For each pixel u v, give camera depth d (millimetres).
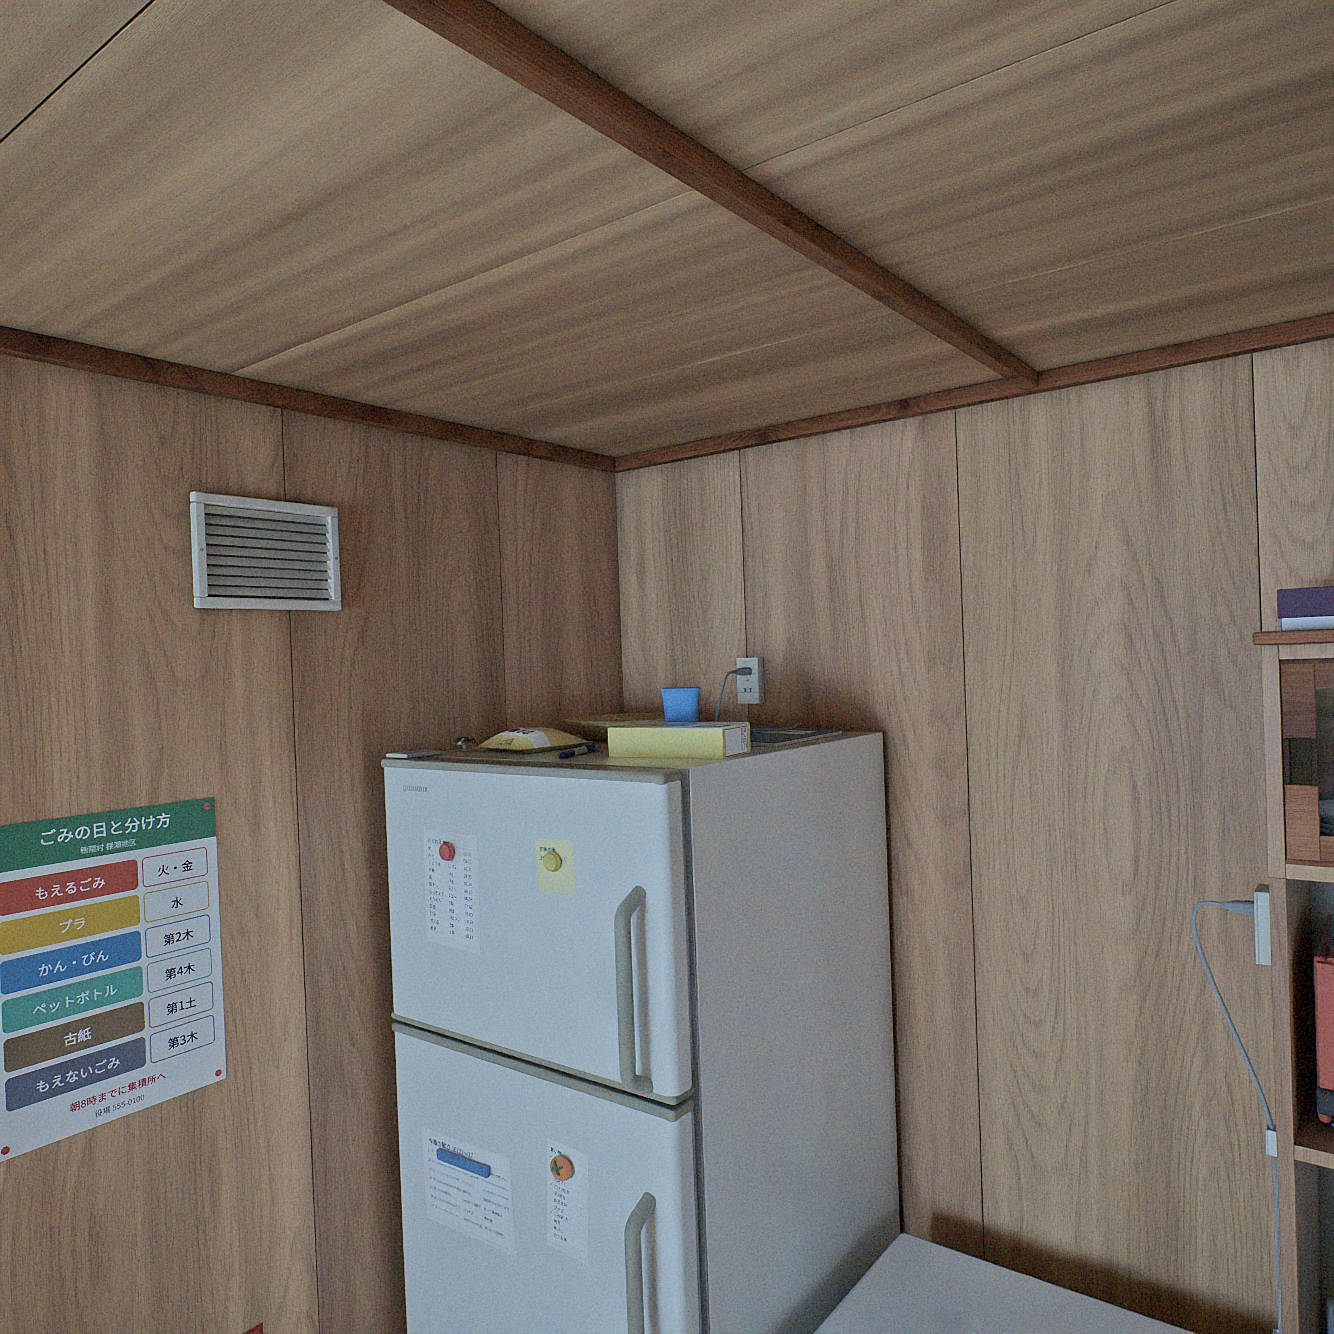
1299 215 1051
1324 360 1398
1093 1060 1617
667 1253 1296
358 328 1294
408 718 1742
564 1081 1402
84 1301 1301
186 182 894
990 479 1694
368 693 1678
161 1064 1387
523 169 894
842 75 766
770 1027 1476
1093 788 1605
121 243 1014
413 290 1171
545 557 2025
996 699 1698
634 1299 1272
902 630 1800
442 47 713
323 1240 1583
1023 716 1671
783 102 801
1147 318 1370
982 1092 1733
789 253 1104
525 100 784
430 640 1785
